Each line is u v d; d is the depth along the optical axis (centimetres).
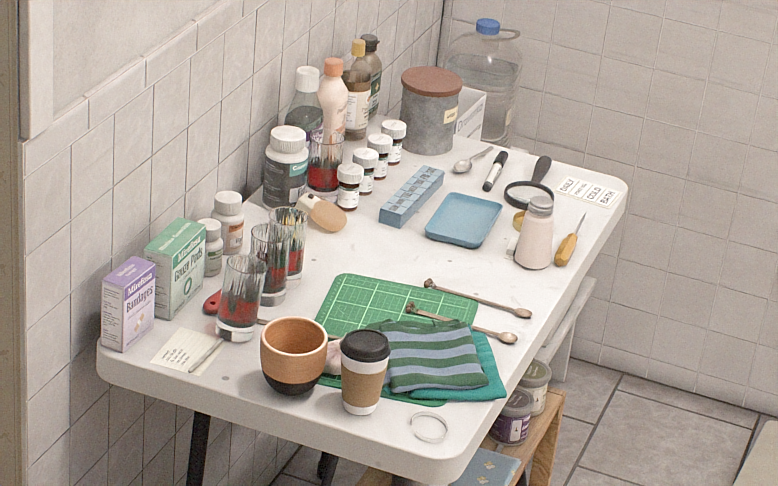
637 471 352.1
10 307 221.1
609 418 367.3
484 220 279.1
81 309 235.4
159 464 277.5
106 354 234.8
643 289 372.3
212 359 236.4
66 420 240.4
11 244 216.3
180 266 241.8
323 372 236.3
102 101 224.9
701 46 343.1
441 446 225.2
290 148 268.7
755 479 350.1
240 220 258.9
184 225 246.0
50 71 208.5
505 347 247.6
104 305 232.7
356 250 266.7
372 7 316.5
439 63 365.1
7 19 201.1
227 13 255.2
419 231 274.2
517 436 284.7
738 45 340.4
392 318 250.3
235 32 260.1
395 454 224.7
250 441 316.8
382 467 226.4
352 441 226.2
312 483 336.8
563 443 357.5
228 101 264.4
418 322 248.8
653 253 367.5
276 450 333.3
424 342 242.6
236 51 262.4
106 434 254.6
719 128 349.6
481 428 231.8
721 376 375.1
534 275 266.3
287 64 283.7
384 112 340.3
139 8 229.9
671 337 375.2
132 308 233.8
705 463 357.2
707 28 341.1
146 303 237.2
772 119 344.8
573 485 345.5
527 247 265.9
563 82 357.1
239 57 264.1
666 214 362.3
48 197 218.0
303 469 340.0
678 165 356.4
